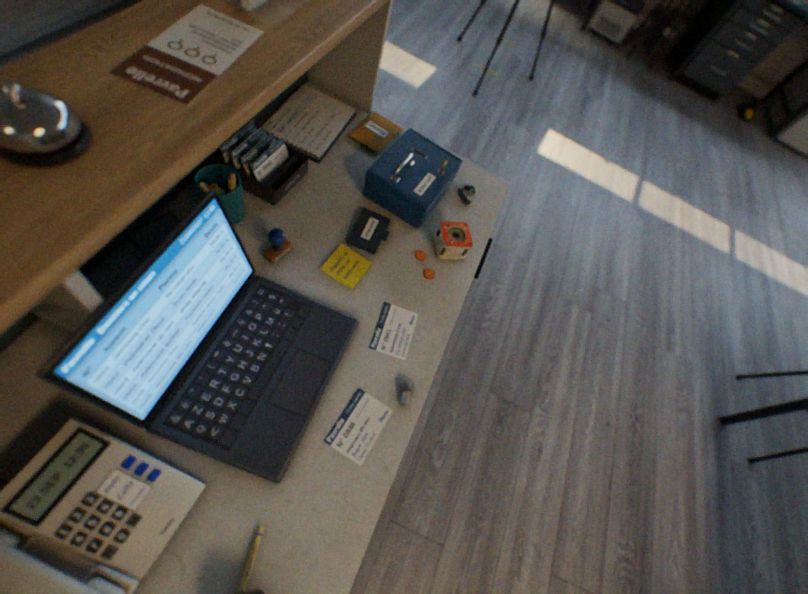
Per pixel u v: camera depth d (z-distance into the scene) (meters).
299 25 0.659
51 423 0.561
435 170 0.924
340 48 0.961
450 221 0.895
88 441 0.524
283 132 0.930
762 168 3.249
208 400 0.616
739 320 2.246
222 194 0.721
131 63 0.516
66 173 0.420
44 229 0.386
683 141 3.080
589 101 2.956
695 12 3.691
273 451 0.609
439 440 1.441
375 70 0.972
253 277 0.752
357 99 1.053
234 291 0.683
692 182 2.823
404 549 1.247
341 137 0.997
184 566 0.529
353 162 0.968
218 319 0.663
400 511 1.295
